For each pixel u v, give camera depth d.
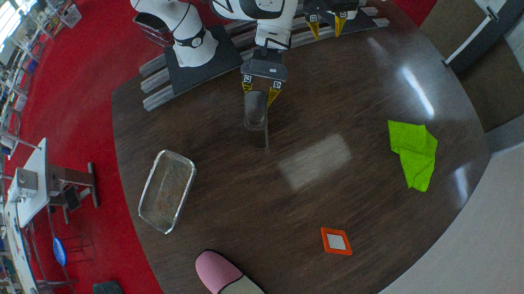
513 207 0.203
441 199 0.549
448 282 0.273
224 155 0.626
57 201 1.271
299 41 0.708
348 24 0.723
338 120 0.647
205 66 0.669
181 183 0.604
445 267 0.341
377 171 0.595
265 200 0.585
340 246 0.473
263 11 0.312
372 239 0.535
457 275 0.264
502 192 0.317
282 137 0.636
